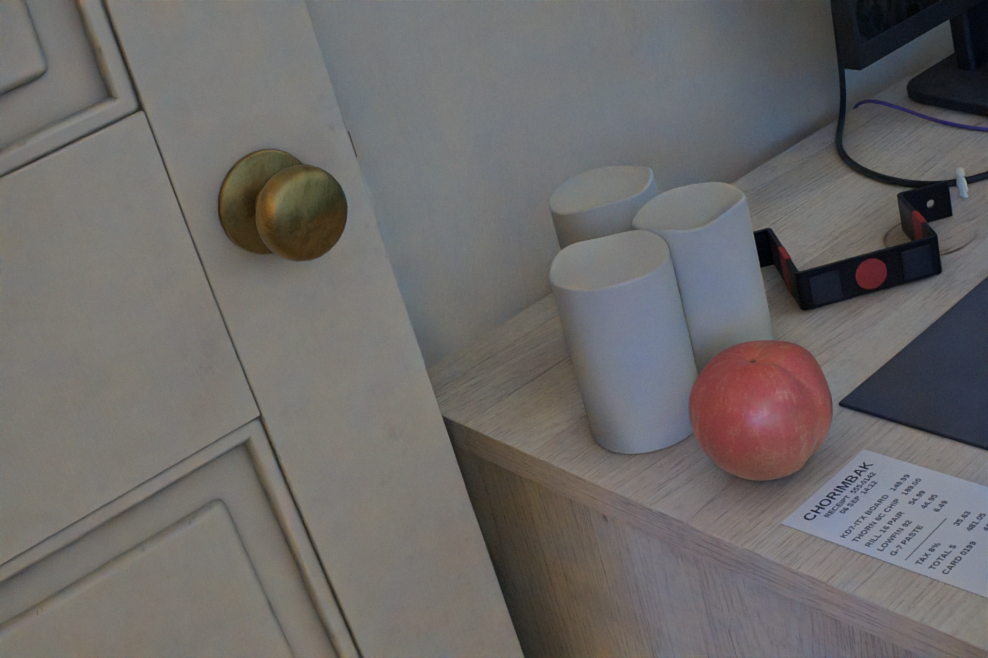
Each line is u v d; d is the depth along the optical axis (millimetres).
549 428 908
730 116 1293
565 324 831
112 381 749
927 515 715
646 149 1235
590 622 962
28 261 704
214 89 745
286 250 734
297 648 879
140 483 773
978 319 874
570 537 921
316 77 781
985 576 658
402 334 857
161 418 772
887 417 806
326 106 790
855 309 938
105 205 723
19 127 696
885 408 814
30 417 723
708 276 849
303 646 881
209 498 816
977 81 1230
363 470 863
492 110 1120
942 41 1486
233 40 745
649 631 898
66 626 768
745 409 746
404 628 911
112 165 720
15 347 709
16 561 738
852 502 746
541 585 997
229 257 775
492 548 1034
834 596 692
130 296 744
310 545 856
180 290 762
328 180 739
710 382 769
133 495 774
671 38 1226
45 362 722
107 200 723
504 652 970
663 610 868
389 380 859
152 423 769
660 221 867
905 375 840
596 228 911
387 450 870
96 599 777
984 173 1064
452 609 932
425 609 918
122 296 741
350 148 806
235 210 764
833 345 903
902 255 936
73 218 714
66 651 771
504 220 1151
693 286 853
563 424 908
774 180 1177
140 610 796
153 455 774
